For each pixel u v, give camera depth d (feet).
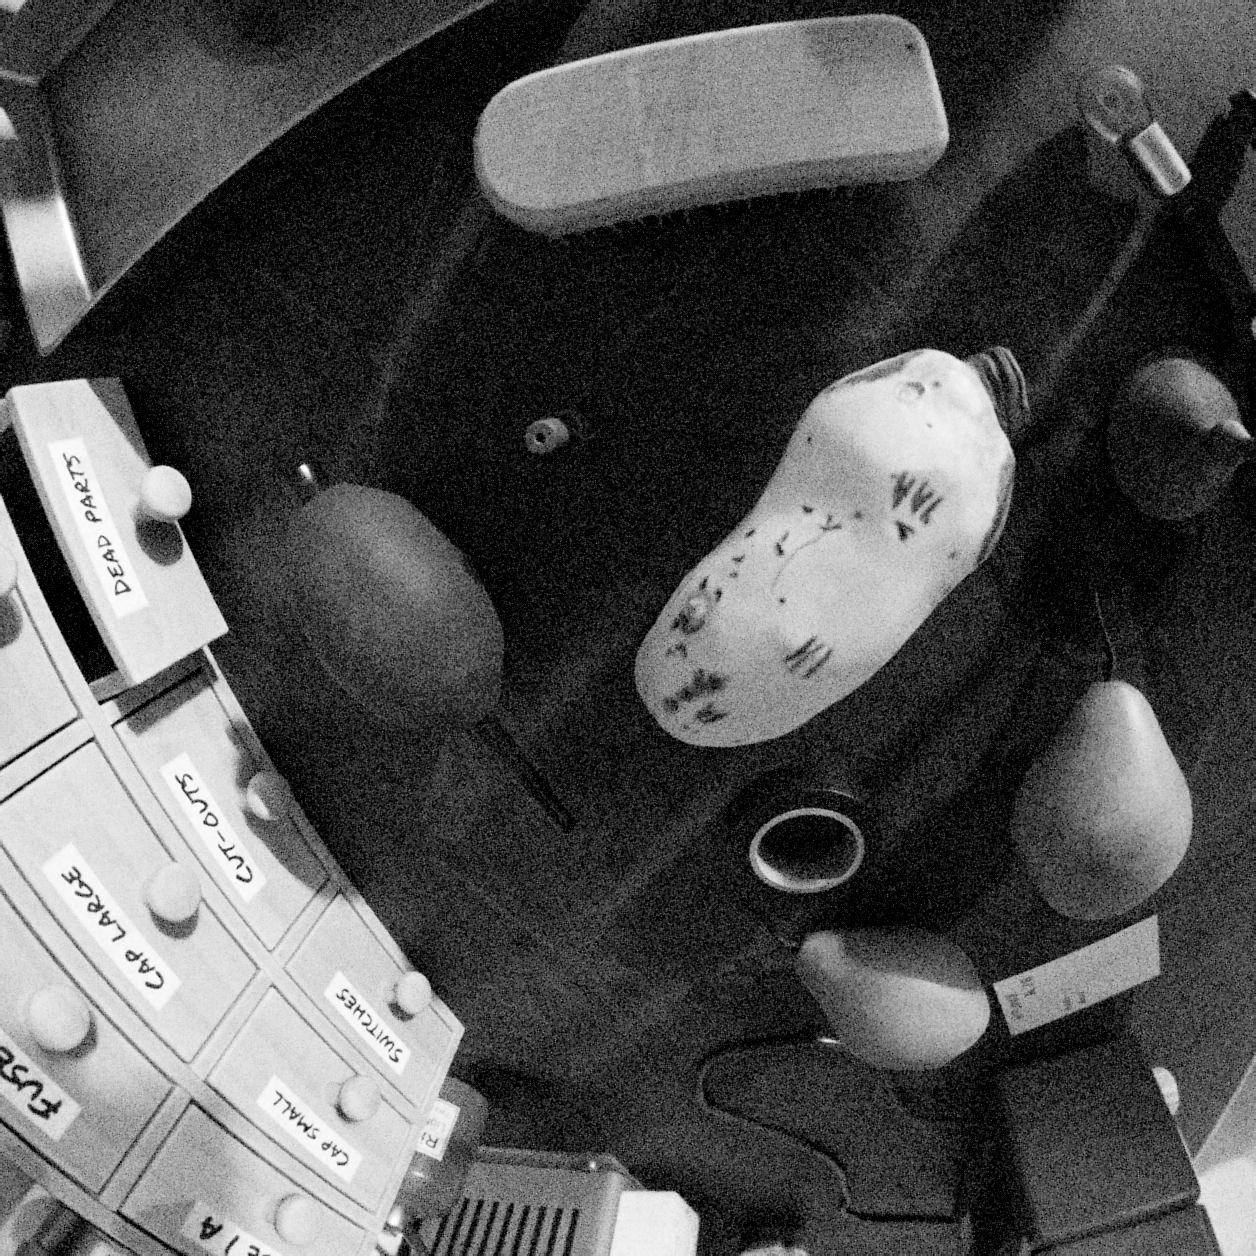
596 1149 1.224
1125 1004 0.839
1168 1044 0.874
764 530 0.498
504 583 0.722
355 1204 0.668
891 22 0.355
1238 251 0.448
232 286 0.638
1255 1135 3.206
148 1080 0.507
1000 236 0.508
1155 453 0.517
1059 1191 0.638
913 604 0.467
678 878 0.843
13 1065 0.372
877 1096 1.001
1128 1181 0.596
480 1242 1.098
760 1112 1.063
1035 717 0.680
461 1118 1.100
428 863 0.911
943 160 0.491
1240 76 0.365
